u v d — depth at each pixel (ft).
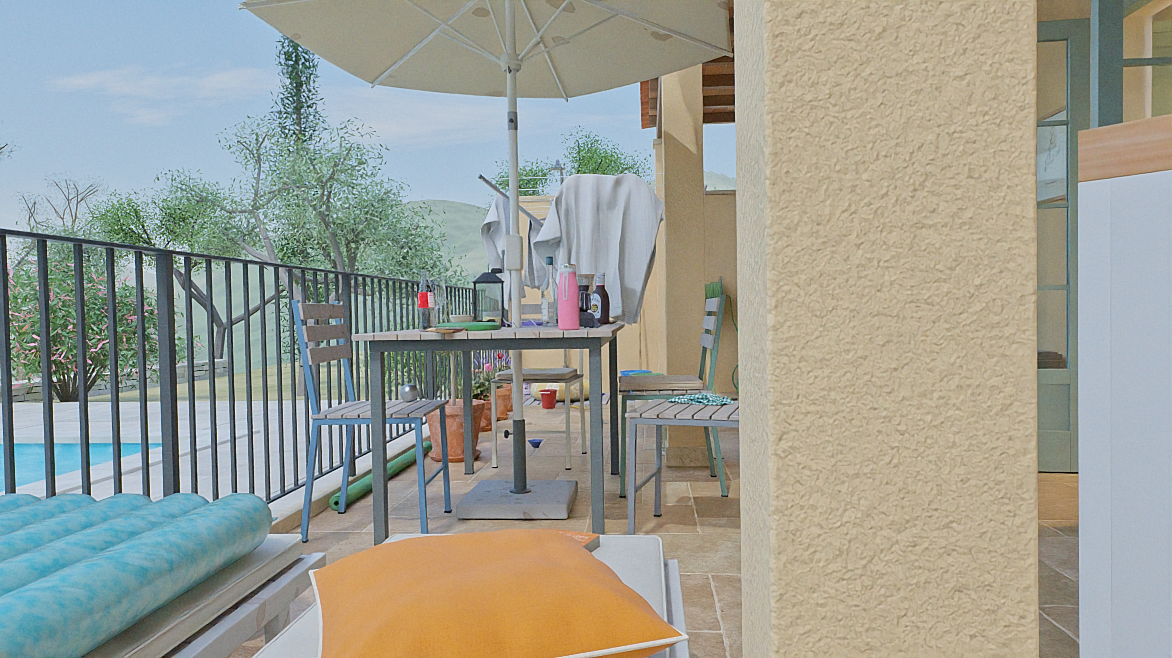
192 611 3.905
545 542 3.589
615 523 9.422
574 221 15.617
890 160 1.894
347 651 2.740
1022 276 1.874
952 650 1.913
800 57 1.906
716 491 10.984
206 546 4.037
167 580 3.688
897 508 1.915
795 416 1.931
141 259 6.818
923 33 1.879
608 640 2.882
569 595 3.002
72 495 4.755
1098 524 1.855
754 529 2.239
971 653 1.909
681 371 12.717
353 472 11.508
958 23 1.871
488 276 11.811
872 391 1.913
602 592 3.045
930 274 1.893
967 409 1.894
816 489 1.932
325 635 3.045
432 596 2.951
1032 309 1.875
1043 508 9.779
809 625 1.942
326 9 9.783
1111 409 1.824
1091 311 1.853
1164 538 1.746
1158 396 1.746
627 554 4.553
